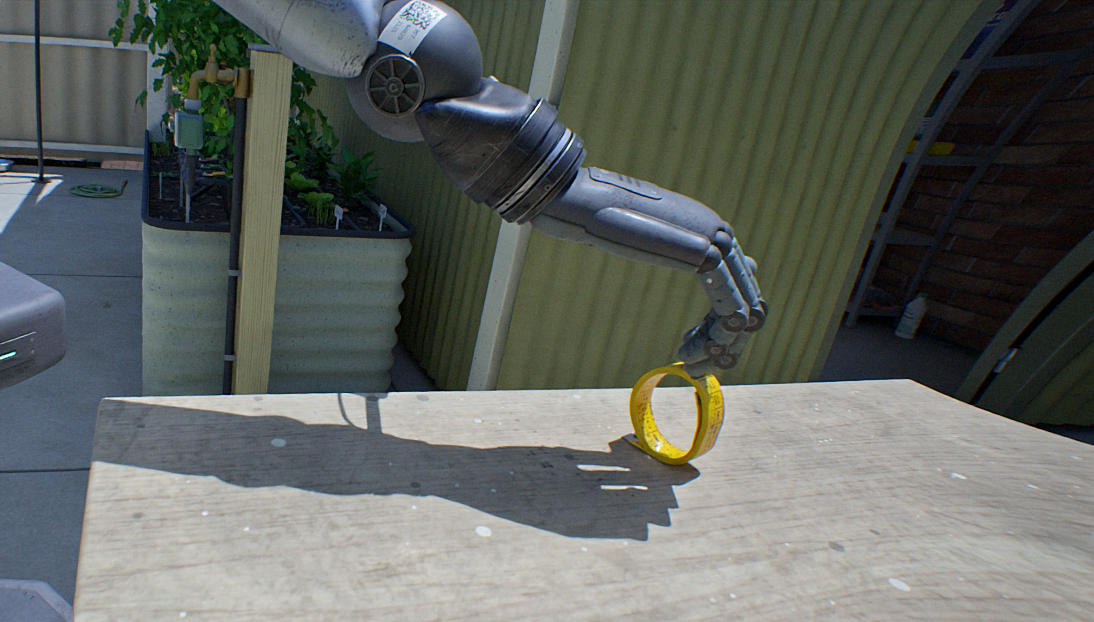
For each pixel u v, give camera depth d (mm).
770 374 2159
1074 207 3174
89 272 3176
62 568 1474
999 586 369
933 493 447
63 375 2257
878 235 3436
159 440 417
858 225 2002
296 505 373
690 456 437
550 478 424
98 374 2288
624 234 363
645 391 469
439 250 2334
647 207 370
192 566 323
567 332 1920
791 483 443
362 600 315
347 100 3459
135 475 383
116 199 4486
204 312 1990
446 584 330
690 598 335
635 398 465
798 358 2153
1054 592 373
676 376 2063
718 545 376
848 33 1730
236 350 1935
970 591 360
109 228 3861
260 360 1919
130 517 351
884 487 447
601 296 1897
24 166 5128
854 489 441
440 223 2342
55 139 5213
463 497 396
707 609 328
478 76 376
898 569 367
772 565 362
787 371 2175
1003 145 3322
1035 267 3238
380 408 482
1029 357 2469
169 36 2652
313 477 398
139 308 2844
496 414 492
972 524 419
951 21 1794
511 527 375
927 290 3575
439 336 2343
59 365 2317
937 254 3533
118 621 289
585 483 422
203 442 420
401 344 2781
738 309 360
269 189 1733
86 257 3364
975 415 574
